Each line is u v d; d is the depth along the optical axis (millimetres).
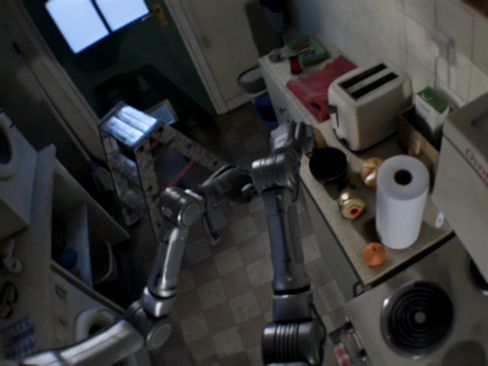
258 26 2494
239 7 2353
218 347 1759
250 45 2580
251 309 1844
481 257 496
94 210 2144
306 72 1658
